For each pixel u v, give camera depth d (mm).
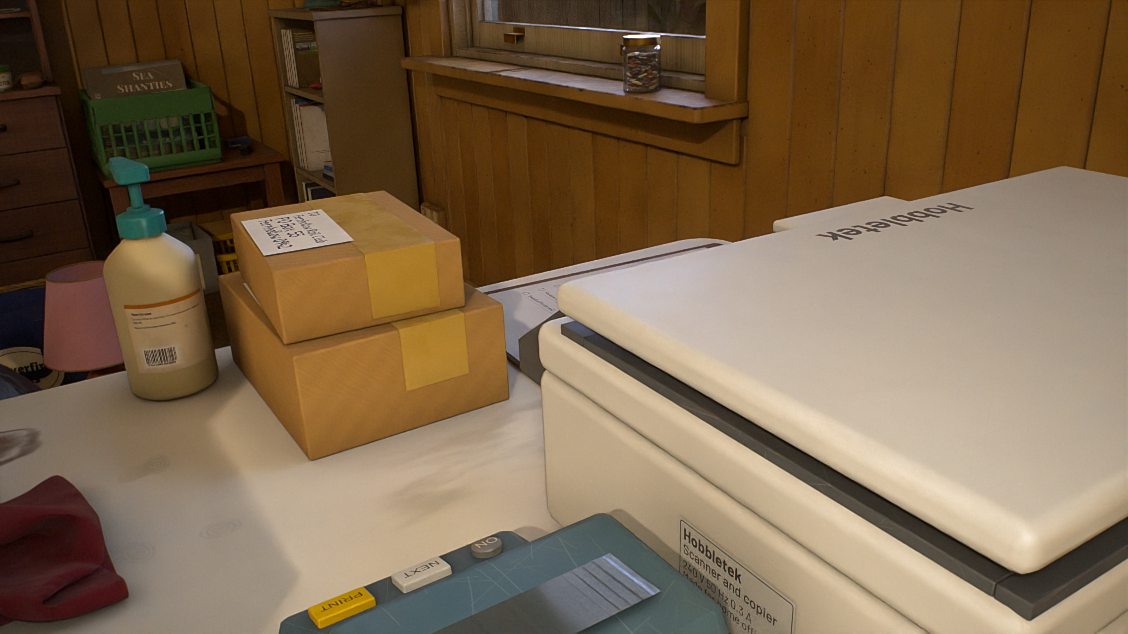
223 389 694
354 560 487
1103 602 266
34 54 2984
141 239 648
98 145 2815
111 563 485
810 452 309
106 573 471
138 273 638
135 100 2829
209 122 2969
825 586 314
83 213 2865
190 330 669
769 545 337
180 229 3294
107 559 489
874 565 290
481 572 328
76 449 613
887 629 292
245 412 656
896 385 325
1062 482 262
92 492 560
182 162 2960
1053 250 460
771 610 343
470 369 633
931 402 312
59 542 492
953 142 1218
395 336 593
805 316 389
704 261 464
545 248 2267
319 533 512
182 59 3252
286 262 574
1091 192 565
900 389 322
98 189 3232
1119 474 265
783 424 317
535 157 2205
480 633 300
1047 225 501
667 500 392
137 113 2843
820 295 412
